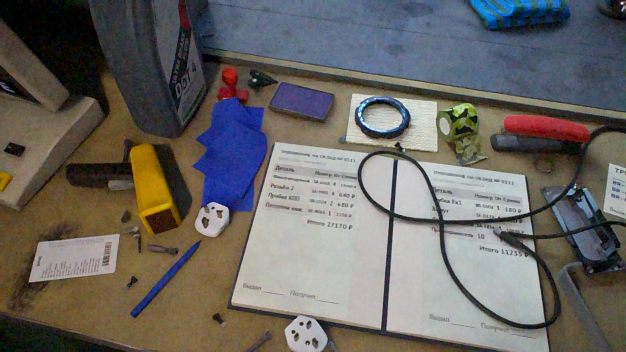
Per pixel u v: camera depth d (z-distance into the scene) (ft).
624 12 3.270
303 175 2.462
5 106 2.621
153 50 2.182
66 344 2.968
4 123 2.545
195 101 2.730
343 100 2.867
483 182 2.442
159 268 2.206
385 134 2.637
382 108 2.806
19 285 2.163
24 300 2.120
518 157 2.590
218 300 2.110
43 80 2.293
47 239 2.304
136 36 2.112
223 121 2.708
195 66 2.636
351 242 2.219
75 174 2.347
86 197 2.451
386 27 3.296
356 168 2.484
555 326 2.033
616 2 3.269
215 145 2.543
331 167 2.491
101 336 2.022
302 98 2.831
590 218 2.299
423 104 2.824
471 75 2.992
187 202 2.427
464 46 3.165
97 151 2.636
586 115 2.731
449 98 2.871
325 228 2.267
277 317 2.062
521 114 2.785
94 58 3.115
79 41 3.221
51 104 2.388
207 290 2.139
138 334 2.023
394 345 1.987
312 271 2.134
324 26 3.309
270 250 2.201
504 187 2.423
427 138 2.662
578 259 2.170
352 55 3.119
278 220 2.299
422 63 3.065
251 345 1.991
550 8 3.223
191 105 2.691
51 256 2.244
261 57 3.114
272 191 2.403
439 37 3.225
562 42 3.178
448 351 1.972
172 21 2.277
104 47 2.235
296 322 1.975
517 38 3.209
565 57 3.087
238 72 3.026
